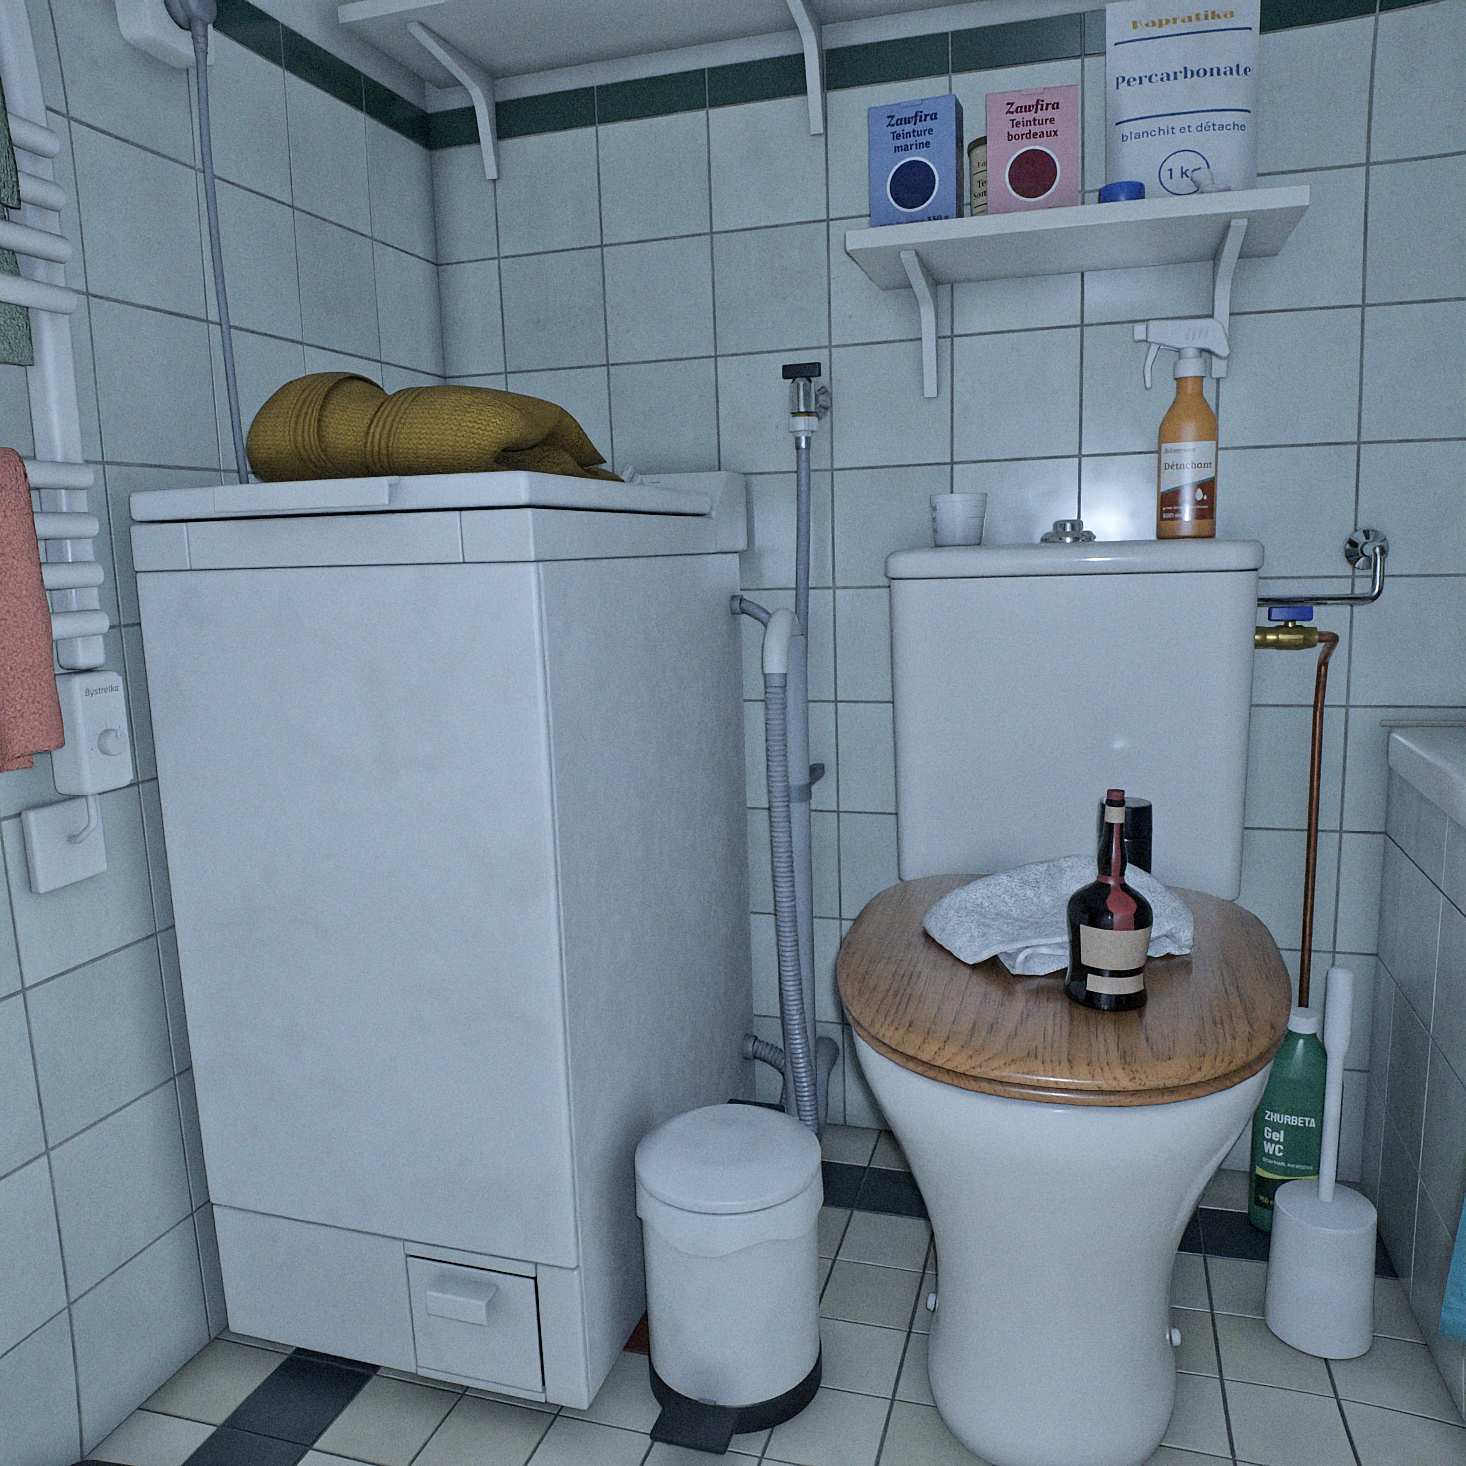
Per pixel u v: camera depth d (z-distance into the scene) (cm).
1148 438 132.7
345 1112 104.7
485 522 91.4
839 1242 131.4
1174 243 119.6
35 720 86.1
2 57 86.7
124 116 103.9
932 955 97.2
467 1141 101.3
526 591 91.3
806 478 139.4
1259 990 88.2
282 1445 102.4
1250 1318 115.3
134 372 105.9
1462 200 119.9
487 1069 99.4
